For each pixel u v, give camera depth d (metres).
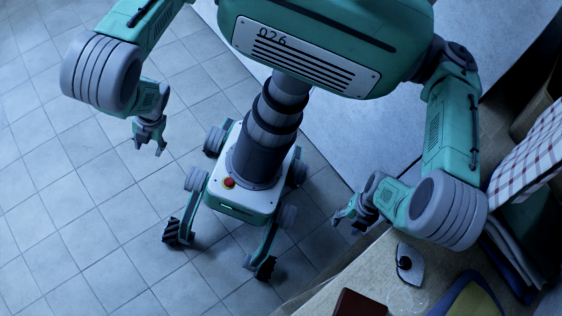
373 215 0.954
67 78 0.491
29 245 1.416
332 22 0.693
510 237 0.809
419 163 1.343
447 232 0.531
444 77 0.711
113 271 1.476
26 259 1.386
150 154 1.746
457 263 0.849
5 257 1.355
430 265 0.831
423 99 0.761
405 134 1.430
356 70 0.769
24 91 1.717
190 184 1.375
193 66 2.027
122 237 1.549
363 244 1.712
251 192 1.340
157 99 0.837
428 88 0.741
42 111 1.699
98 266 1.468
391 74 0.758
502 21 0.928
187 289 1.522
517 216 0.814
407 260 0.790
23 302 1.299
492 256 0.865
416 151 1.427
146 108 0.764
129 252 1.529
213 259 1.605
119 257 1.509
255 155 1.190
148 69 1.951
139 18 0.554
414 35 0.670
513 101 1.186
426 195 0.549
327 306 0.738
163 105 0.863
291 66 0.816
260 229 1.715
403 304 0.774
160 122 0.936
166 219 1.632
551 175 0.451
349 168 1.784
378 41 0.697
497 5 0.914
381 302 0.766
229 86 2.021
